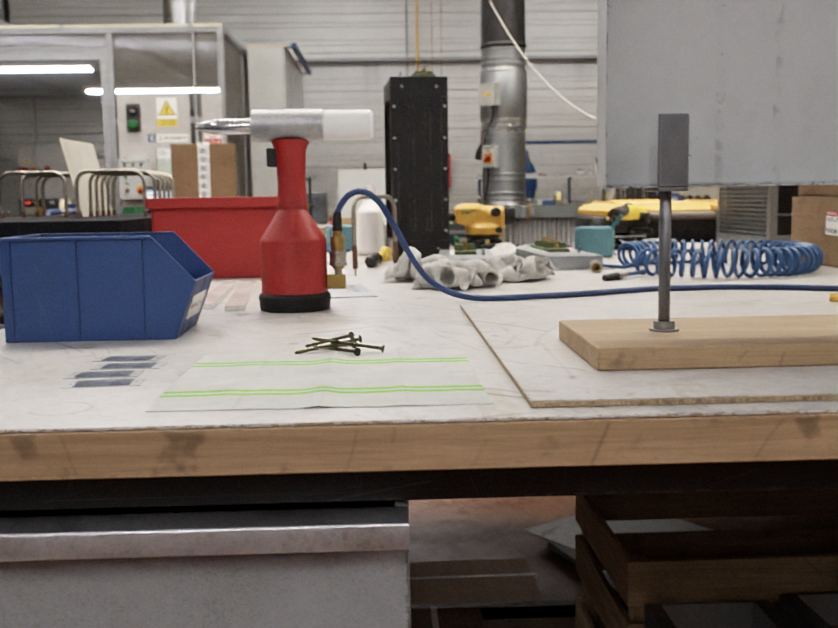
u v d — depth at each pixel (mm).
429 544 2909
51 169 11657
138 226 2251
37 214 2808
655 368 902
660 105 992
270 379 912
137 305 1187
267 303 1453
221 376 935
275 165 1461
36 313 1183
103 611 799
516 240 4546
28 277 1178
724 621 1328
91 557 767
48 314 1184
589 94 11893
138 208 6053
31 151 11624
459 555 2817
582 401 780
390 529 774
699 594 1487
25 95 11597
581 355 972
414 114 2545
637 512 1874
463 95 11839
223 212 2073
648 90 990
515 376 882
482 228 2994
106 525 779
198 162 4450
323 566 802
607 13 942
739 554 1892
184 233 2075
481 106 6076
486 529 3031
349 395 836
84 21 11578
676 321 1067
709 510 1879
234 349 1106
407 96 2537
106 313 1187
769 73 992
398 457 749
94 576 796
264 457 745
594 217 3424
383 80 11784
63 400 839
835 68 994
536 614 2106
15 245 1173
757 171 1003
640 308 1378
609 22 981
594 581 1718
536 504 3266
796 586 1491
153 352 1094
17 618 797
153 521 787
